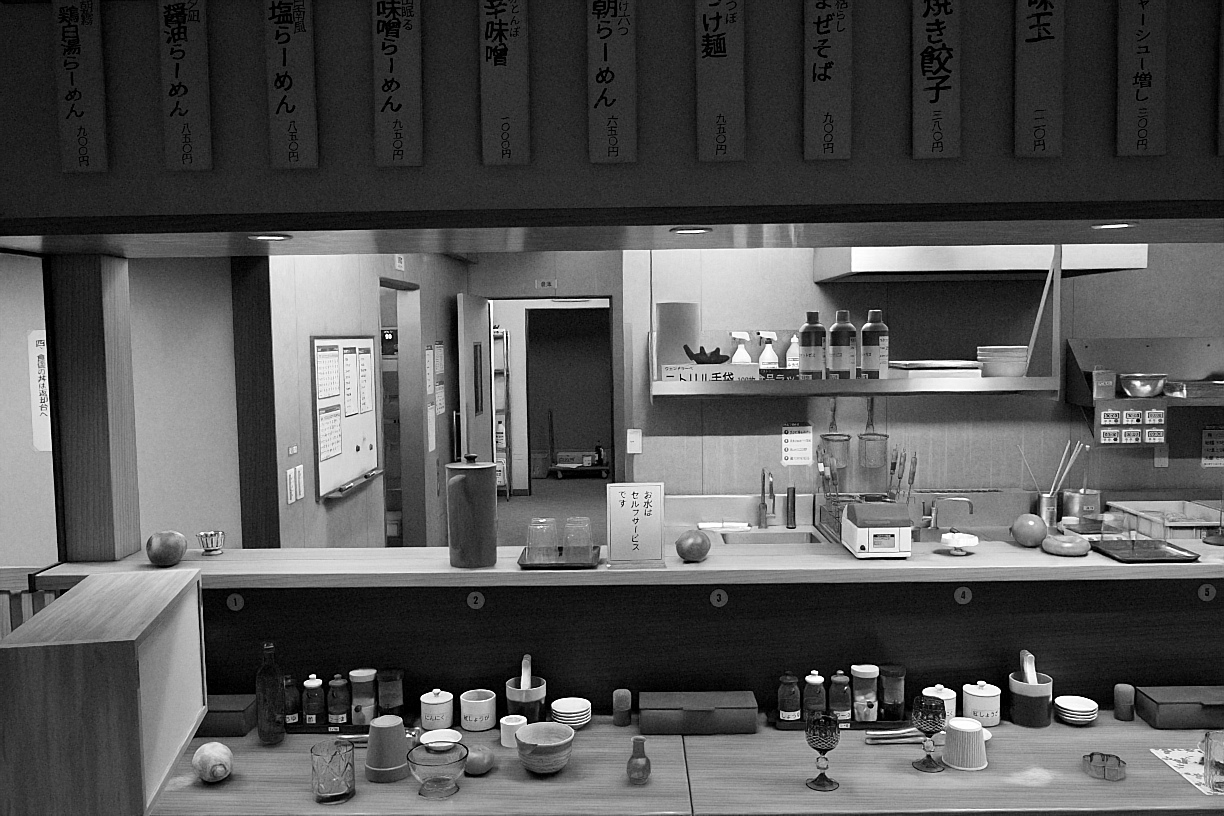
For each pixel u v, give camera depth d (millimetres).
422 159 1902
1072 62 1890
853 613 2389
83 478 2398
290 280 3689
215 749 2034
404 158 1901
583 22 1898
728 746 2188
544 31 1900
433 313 6388
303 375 3825
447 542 6778
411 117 1895
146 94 1919
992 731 2247
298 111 1897
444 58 1906
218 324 3483
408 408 5987
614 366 7773
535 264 7723
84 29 1891
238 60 1912
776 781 2013
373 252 2437
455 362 7175
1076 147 1902
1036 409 5011
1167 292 4959
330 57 1909
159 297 3478
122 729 1386
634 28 1877
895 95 1900
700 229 1974
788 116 1905
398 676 2305
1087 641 2386
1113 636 2385
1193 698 2250
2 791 1361
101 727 1380
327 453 4071
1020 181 1908
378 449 4952
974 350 4993
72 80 1898
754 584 2387
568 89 1907
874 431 5030
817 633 2394
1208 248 4940
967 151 1905
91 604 1570
